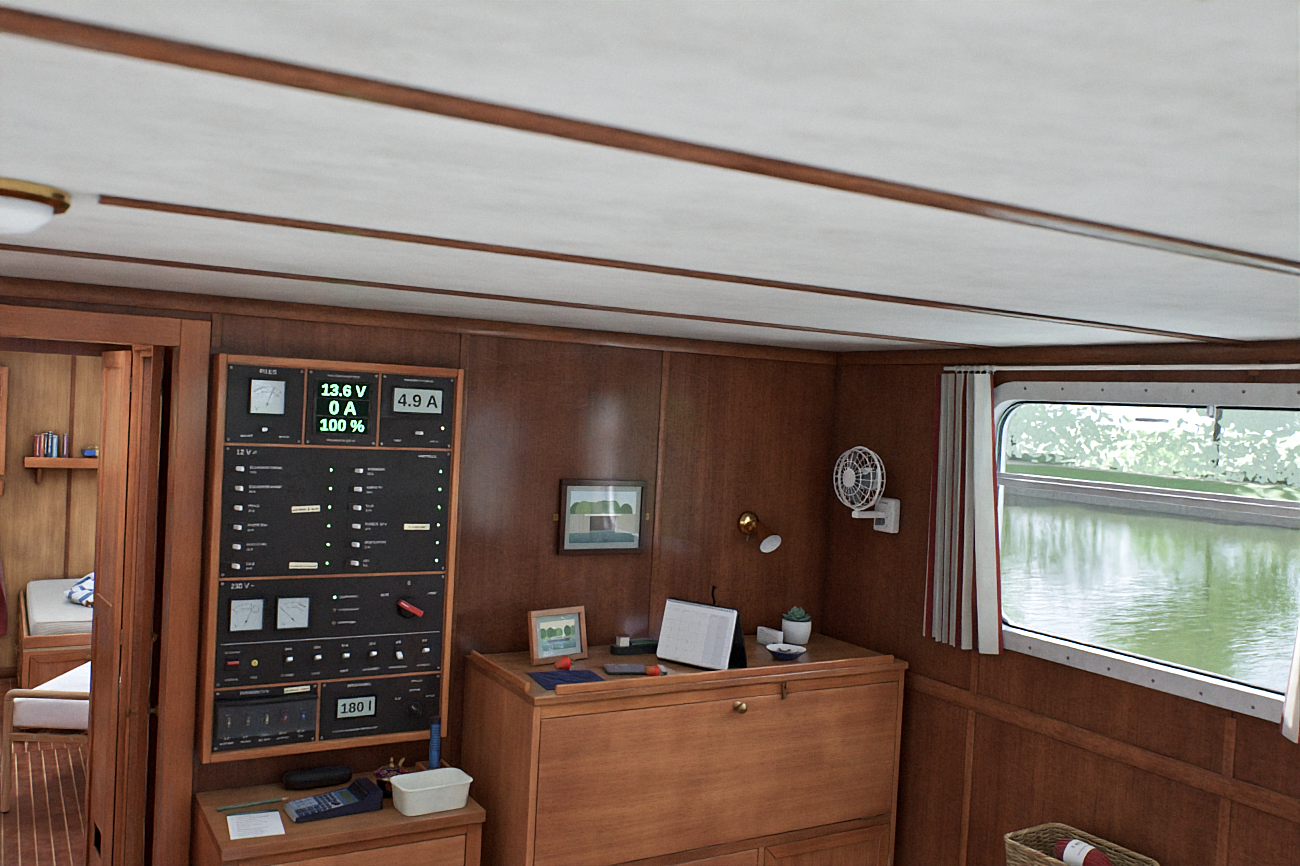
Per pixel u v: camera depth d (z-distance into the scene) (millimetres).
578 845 2529
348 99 734
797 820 2851
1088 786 2559
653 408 3060
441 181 1028
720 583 3203
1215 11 520
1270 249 1161
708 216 1140
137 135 902
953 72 631
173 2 582
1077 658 2590
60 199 1181
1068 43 573
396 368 2606
